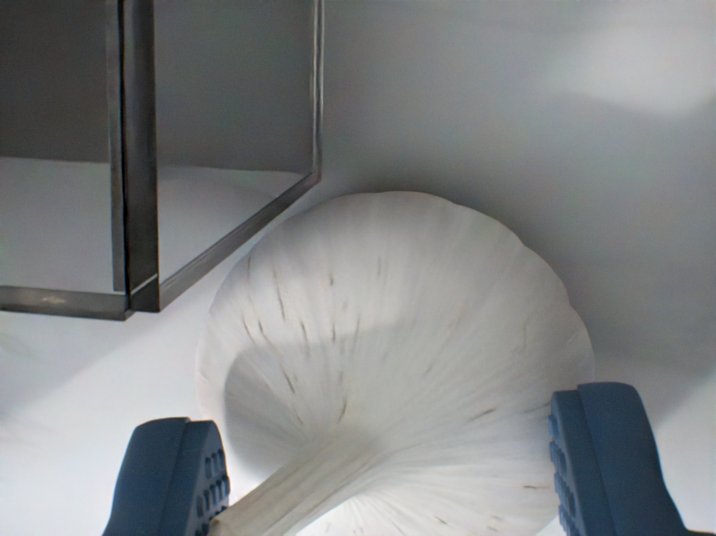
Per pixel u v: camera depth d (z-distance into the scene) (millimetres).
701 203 199
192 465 166
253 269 189
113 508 161
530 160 202
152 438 171
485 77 201
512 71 200
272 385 181
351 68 205
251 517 156
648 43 194
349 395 174
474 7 198
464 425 175
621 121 198
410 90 204
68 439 232
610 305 205
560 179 202
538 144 202
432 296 177
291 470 165
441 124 204
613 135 199
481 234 184
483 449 176
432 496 177
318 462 166
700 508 211
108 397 228
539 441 180
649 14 193
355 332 176
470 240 182
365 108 206
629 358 207
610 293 205
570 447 160
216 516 158
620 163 200
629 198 201
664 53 194
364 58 204
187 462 166
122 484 164
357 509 178
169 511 157
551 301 183
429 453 174
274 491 161
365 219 185
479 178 205
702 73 194
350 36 203
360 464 169
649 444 160
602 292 205
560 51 197
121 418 229
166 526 154
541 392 179
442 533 182
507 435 177
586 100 198
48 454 234
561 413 167
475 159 204
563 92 199
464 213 187
